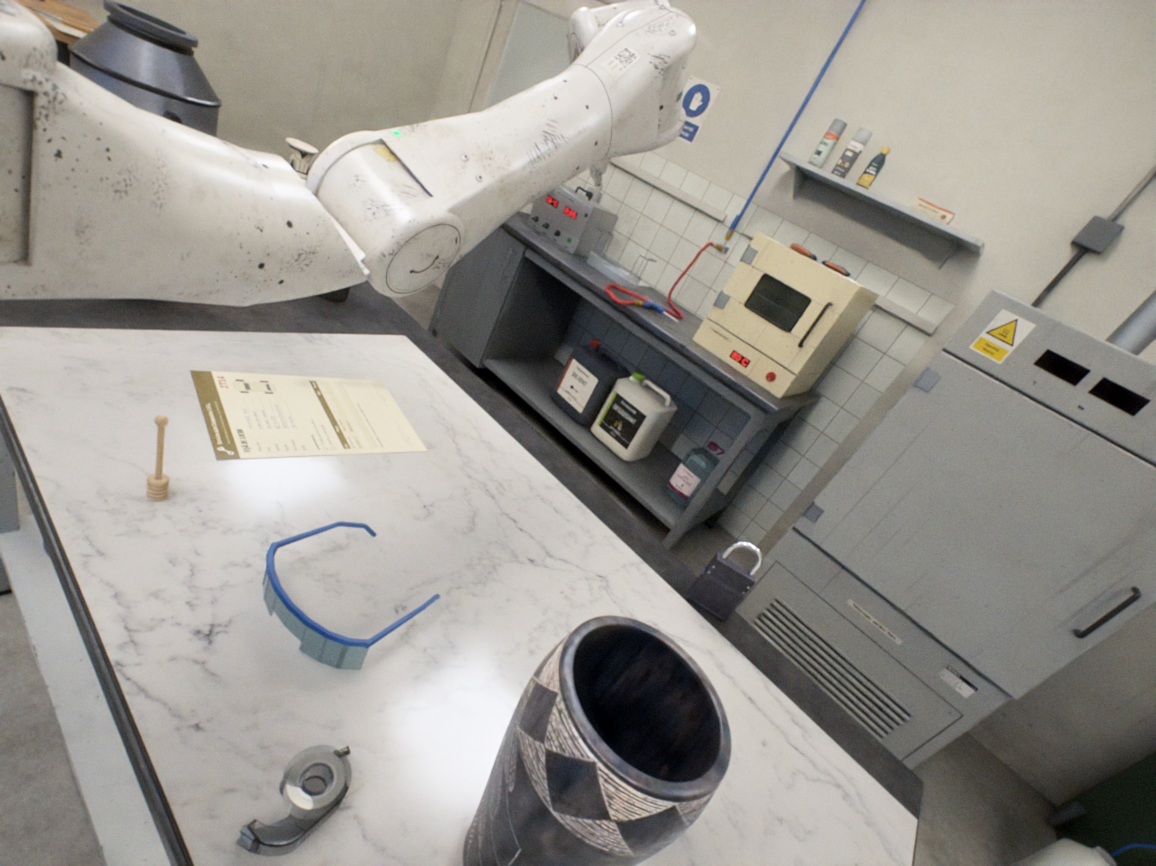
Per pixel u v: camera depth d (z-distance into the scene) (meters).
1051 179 2.007
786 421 2.602
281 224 0.308
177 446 0.669
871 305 2.287
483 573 0.717
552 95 0.446
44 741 1.066
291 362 0.925
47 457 0.581
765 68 2.546
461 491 0.838
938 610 1.700
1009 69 2.035
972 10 2.075
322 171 0.383
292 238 0.317
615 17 0.488
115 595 0.497
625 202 3.086
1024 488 1.529
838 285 1.973
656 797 0.293
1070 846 1.715
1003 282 2.131
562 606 0.730
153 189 0.242
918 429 1.664
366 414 0.893
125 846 0.853
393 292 0.424
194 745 0.430
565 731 0.311
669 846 0.528
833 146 2.321
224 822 0.400
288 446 0.752
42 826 0.971
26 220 0.215
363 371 1.002
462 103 3.746
